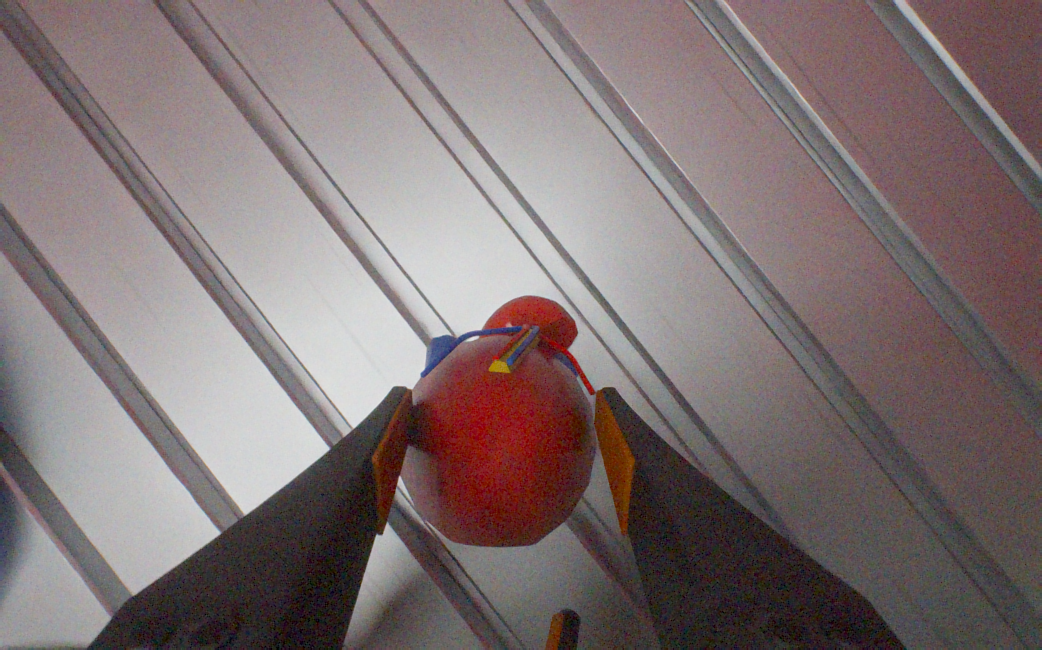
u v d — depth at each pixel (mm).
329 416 204
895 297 189
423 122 192
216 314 193
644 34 192
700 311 190
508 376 117
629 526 101
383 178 192
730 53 203
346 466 92
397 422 114
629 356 202
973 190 189
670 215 191
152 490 192
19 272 194
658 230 191
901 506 189
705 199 191
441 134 204
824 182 190
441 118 204
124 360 193
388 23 193
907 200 190
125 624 58
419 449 122
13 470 197
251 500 192
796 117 198
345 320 192
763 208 190
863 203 198
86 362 193
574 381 140
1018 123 189
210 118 193
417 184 192
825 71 191
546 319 167
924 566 188
